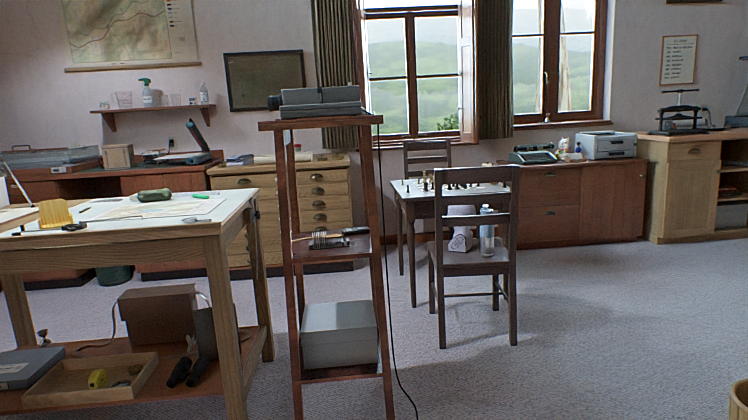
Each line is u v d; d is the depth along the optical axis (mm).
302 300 2149
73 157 3767
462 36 4083
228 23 3933
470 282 3397
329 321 1935
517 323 2737
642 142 4081
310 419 1990
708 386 2060
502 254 2533
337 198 3590
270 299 3294
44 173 3521
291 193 2030
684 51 4279
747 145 4049
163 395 1820
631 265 3551
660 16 4205
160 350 2175
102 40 3878
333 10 3881
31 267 1588
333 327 1880
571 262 3688
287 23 3969
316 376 1835
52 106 3959
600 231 4009
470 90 4044
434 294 2706
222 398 2173
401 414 1989
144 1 3842
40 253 1581
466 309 2959
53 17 3818
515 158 4045
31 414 2134
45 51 3867
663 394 2023
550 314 2827
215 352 2054
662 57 4275
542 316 2807
